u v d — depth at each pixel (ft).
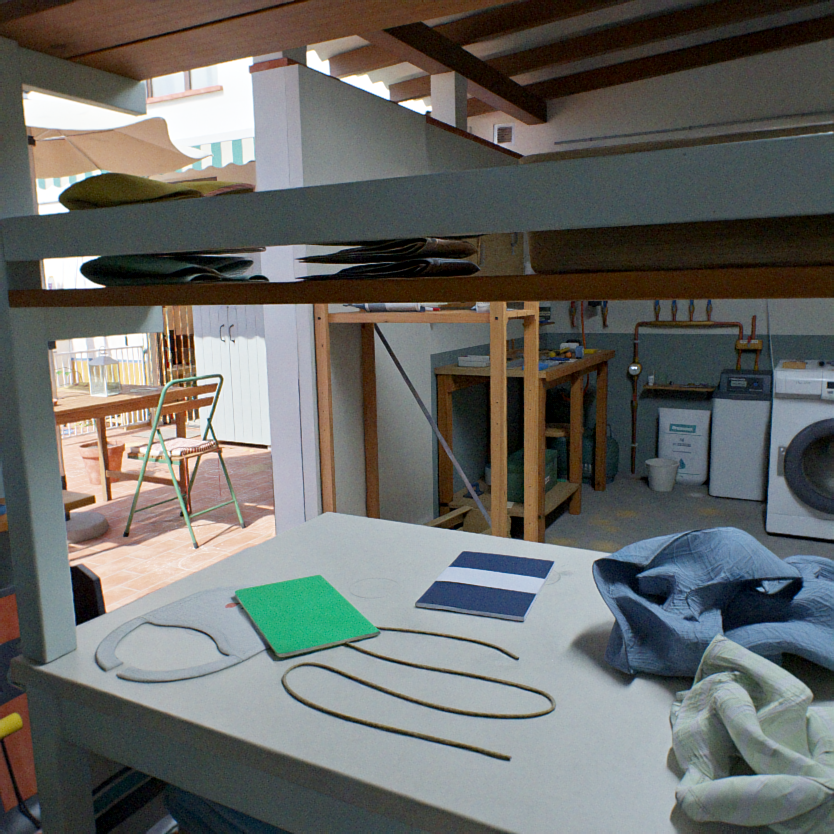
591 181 1.612
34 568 2.775
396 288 1.879
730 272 1.508
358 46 13.355
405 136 10.650
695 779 2.044
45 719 2.883
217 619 3.177
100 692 2.642
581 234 1.732
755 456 14.137
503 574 3.560
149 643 2.991
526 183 1.681
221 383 13.188
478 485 13.052
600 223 1.616
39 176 14.548
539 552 3.920
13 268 2.632
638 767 2.158
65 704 2.862
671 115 15.288
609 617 3.135
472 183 1.742
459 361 12.310
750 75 14.512
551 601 3.307
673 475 15.092
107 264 2.636
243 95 20.298
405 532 4.289
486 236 13.712
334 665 2.783
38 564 2.780
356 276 2.083
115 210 2.308
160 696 2.594
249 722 2.426
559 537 12.511
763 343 15.097
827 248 1.507
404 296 1.871
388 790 2.087
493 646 2.889
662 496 14.794
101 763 3.463
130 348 22.955
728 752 2.123
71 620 2.919
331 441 9.129
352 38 12.834
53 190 24.470
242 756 2.340
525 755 2.224
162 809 3.809
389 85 15.495
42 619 2.809
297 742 2.313
